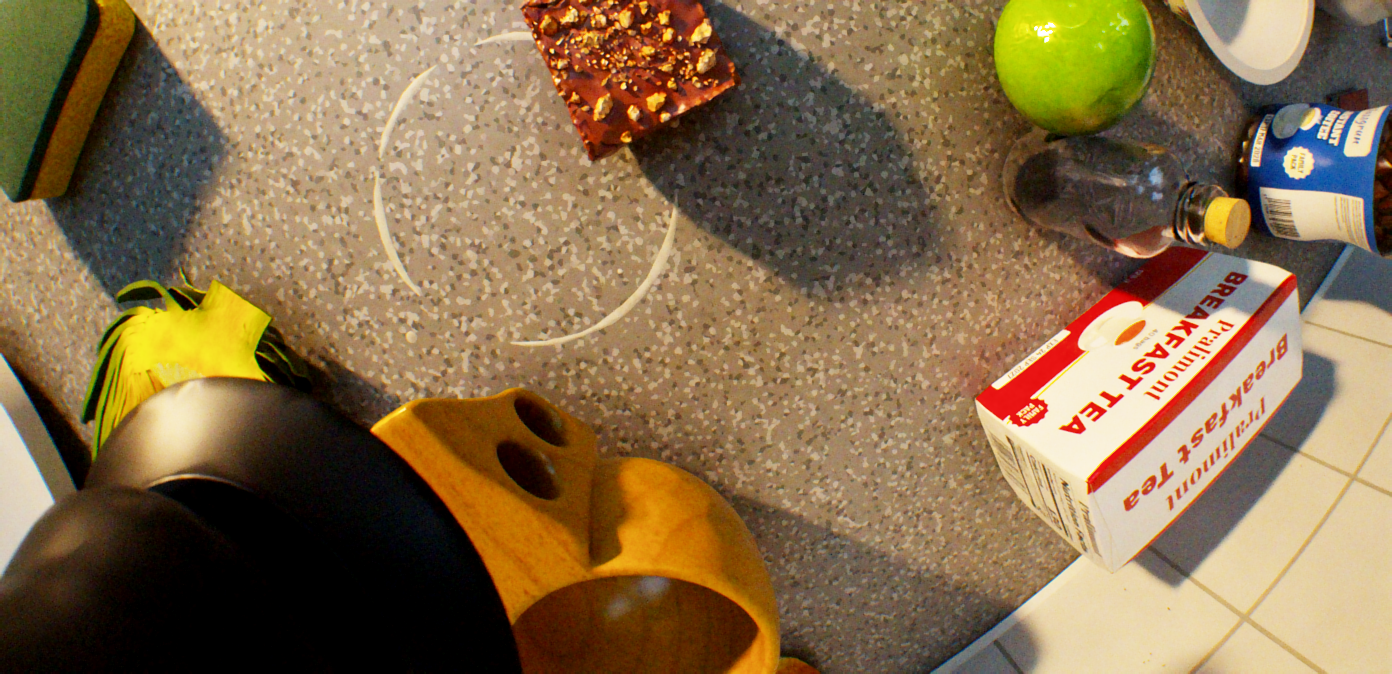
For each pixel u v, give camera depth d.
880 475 0.239
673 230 0.207
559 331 0.199
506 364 0.194
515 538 0.123
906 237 0.231
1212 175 0.281
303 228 0.170
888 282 0.231
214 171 0.157
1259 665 0.167
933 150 0.231
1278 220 0.260
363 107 0.173
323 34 0.166
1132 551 0.187
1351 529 0.189
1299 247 0.317
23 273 0.124
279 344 0.157
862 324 0.230
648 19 0.167
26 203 0.123
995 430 0.235
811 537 0.234
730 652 0.170
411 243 0.182
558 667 0.156
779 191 0.216
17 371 0.121
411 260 0.182
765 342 0.220
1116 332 0.233
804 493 0.230
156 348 0.124
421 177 0.181
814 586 0.237
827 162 0.220
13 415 0.103
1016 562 0.269
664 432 0.212
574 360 0.201
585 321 0.201
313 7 0.164
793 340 0.223
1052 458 0.191
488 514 0.121
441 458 0.117
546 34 0.159
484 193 0.188
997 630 0.269
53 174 0.120
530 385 0.197
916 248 0.233
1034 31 0.179
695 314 0.212
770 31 0.210
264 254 0.166
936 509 0.250
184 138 0.152
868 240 0.227
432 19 0.177
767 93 0.211
